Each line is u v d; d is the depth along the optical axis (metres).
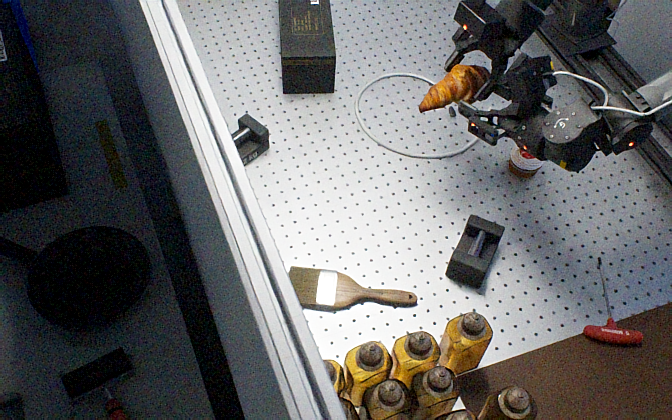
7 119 1.147
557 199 1.302
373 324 1.129
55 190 1.288
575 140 0.950
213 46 1.532
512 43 1.107
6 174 1.213
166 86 0.693
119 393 1.078
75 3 2.896
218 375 1.927
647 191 1.321
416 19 1.614
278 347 0.487
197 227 0.859
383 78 1.489
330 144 1.368
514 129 1.068
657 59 1.677
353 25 1.593
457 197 1.297
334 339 1.110
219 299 0.836
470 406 1.047
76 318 1.148
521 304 1.162
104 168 1.352
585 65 1.488
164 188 2.322
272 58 1.515
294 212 1.263
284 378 0.474
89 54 2.710
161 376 1.097
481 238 1.176
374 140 1.373
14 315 1.153
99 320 1.144
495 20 1.041
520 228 1.258
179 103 0.630
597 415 1.045
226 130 0.612
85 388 1.058
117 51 2.727
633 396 1.065
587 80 0.984
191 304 2.059
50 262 1.196
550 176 1.336
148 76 0.958
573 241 1.244
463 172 1.335
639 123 0.970
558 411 1.047
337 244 1.223
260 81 1.470
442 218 1.266
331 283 1.157
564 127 0.960
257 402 0.699
